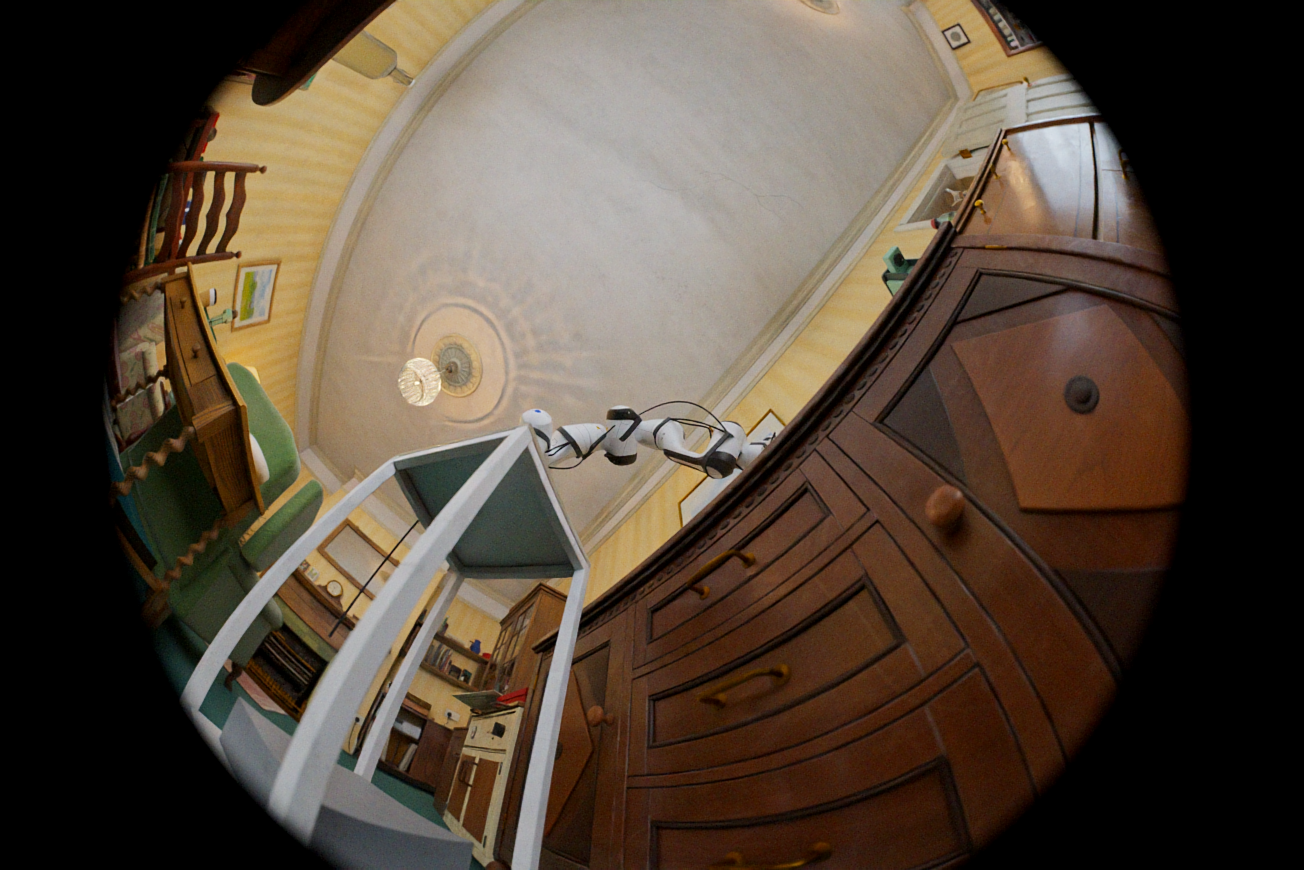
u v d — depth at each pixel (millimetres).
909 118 1204
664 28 1103
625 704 379
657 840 135
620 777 254
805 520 383
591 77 1339
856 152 1478
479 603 3043
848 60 1045
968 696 80
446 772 799
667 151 1616
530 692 629
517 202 1748
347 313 1985
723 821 129
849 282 1533
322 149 755
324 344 2069
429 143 1459
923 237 1035
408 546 2610
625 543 2051
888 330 403
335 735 57
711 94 1399
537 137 1547
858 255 1552
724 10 953
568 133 1547
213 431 200
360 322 2029
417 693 1680
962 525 181
